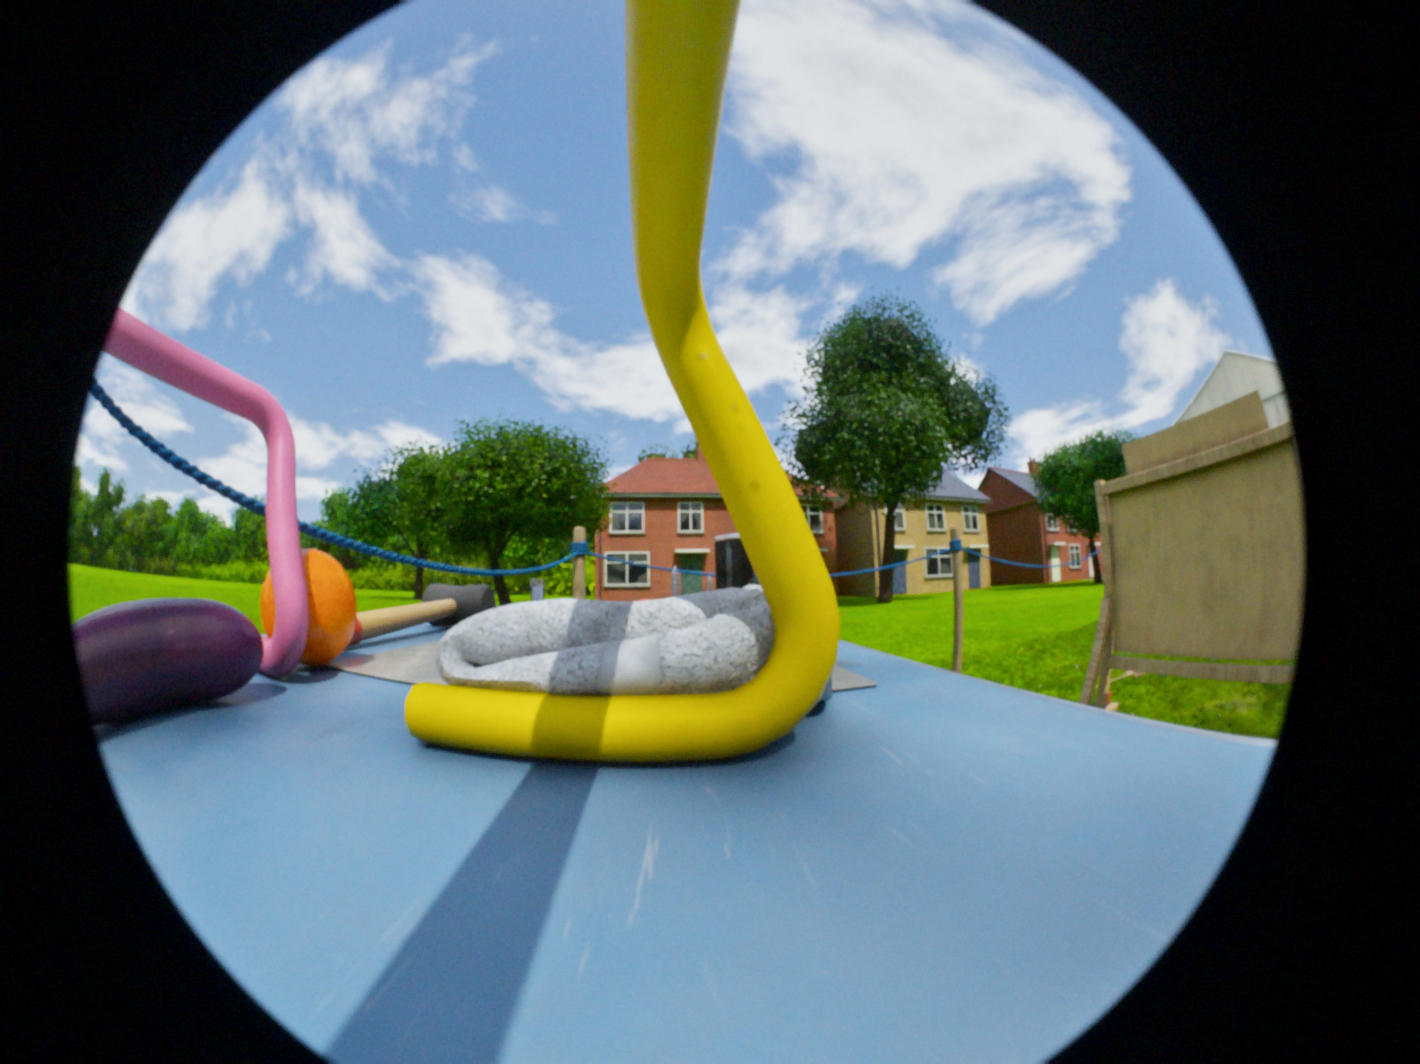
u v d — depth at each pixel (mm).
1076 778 52
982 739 96
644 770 107
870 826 67
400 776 80
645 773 105
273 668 117
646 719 106
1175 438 468
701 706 111
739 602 140
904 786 81
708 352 116
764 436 118
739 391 117
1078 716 84
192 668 51
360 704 128
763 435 118
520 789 88
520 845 63
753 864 60
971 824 56
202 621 62
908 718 132
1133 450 699
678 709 110
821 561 117
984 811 59
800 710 109
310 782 57
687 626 134
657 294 106
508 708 105
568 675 115
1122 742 53
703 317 115
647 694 121
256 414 112
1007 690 136
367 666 193
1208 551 358
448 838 59
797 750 117
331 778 64
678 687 120
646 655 116
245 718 70
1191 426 374
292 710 96
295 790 50
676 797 90
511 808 77
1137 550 725
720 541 402
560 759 108
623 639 132
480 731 100
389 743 99
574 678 115
